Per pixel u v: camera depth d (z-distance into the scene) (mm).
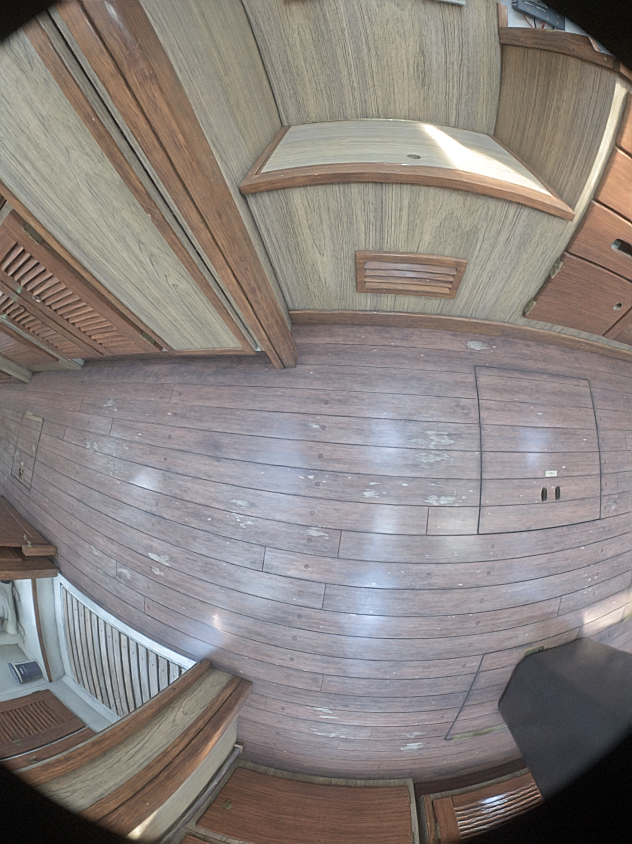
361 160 341
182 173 228
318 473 637
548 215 271
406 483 587
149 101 125
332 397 695
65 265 360
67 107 84
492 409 594
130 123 143
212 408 756
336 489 616
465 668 370
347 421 666
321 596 533
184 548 633
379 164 327
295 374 738
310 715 393
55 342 695
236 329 549
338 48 247
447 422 613
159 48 72
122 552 657
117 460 770
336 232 470
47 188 182
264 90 364
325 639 488
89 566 658
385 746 295
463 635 416
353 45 231
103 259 351
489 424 585
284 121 500
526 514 484
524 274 428
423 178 306
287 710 409
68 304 495
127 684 468
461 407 615
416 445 611
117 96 103
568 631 300
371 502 589
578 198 201
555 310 466
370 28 166
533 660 285
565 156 174
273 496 639
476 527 511
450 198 334
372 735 327
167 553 634
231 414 737
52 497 789
